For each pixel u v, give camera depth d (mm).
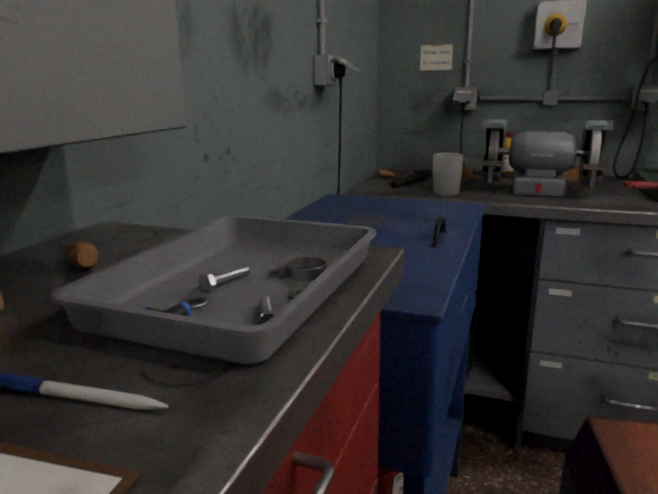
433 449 840
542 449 1778
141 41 545
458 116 2045
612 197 1568
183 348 390
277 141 1315
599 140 1497
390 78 2091
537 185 1574
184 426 313
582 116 1899
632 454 649
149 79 561
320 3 1457
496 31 1914
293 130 1399
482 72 1970
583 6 1737
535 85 1922
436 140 2101
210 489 264
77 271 574
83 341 418
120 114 526
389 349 800
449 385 989
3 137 411
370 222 1248
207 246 612
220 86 1051
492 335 2149
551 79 1878
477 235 1315
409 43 2028
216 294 498
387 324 788
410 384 805
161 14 570
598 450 666
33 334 431
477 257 1392
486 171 1739
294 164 1425
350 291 508
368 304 495
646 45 1772
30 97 430
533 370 1647
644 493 589
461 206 1392
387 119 2143
